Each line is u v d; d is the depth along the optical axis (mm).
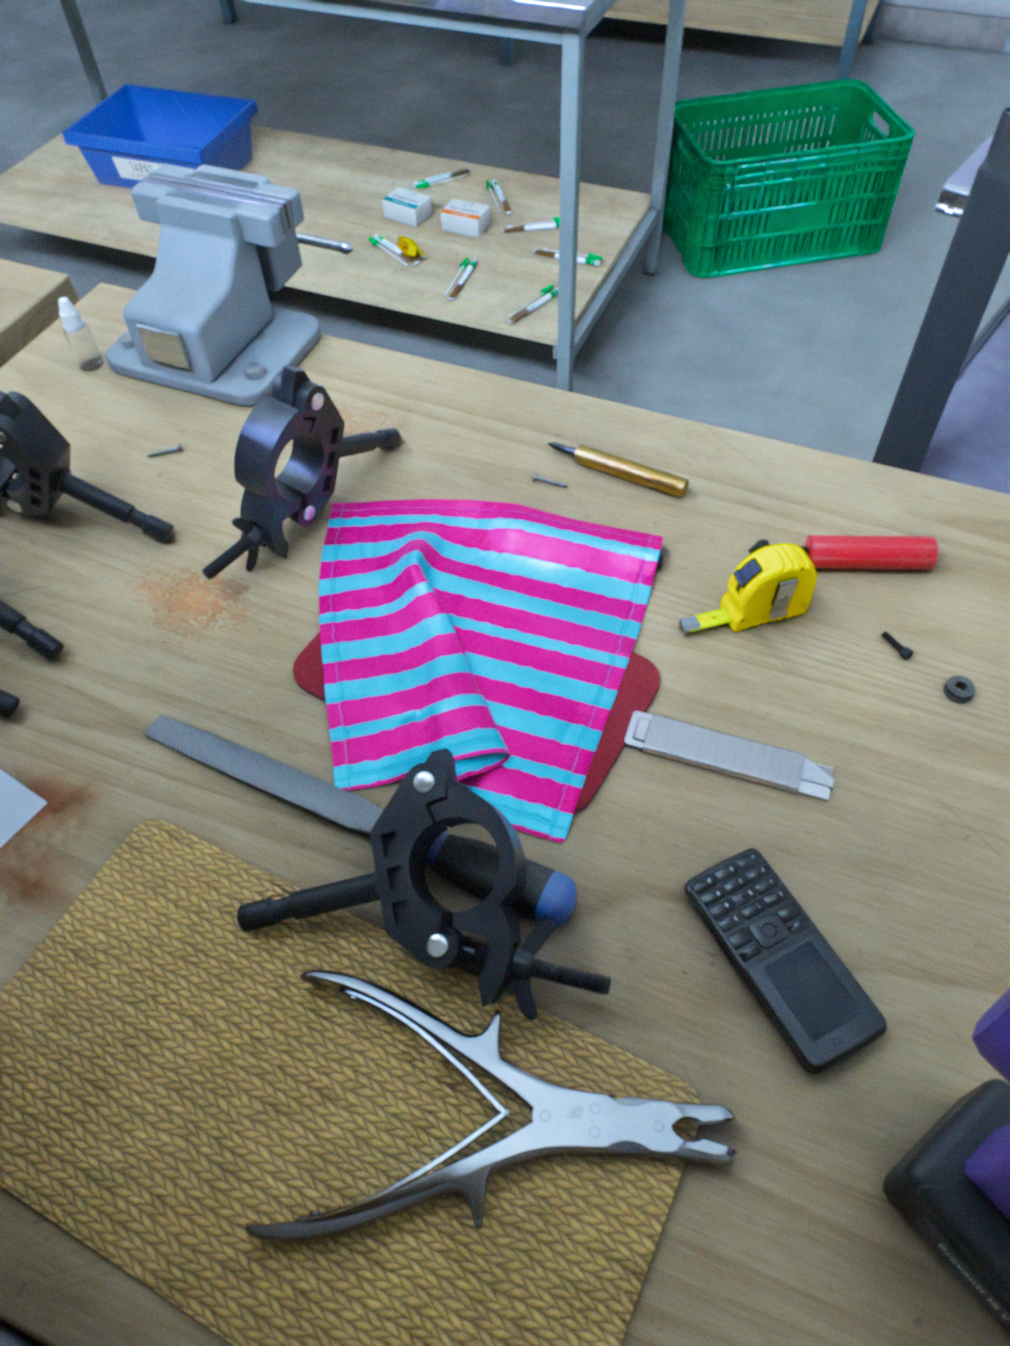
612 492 767
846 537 697
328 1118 491
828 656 663
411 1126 487
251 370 840
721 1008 521
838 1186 469
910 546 690
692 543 731
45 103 3310
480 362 2356
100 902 565
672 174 2562
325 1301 444
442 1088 498
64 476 717
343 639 677
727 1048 509
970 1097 452
